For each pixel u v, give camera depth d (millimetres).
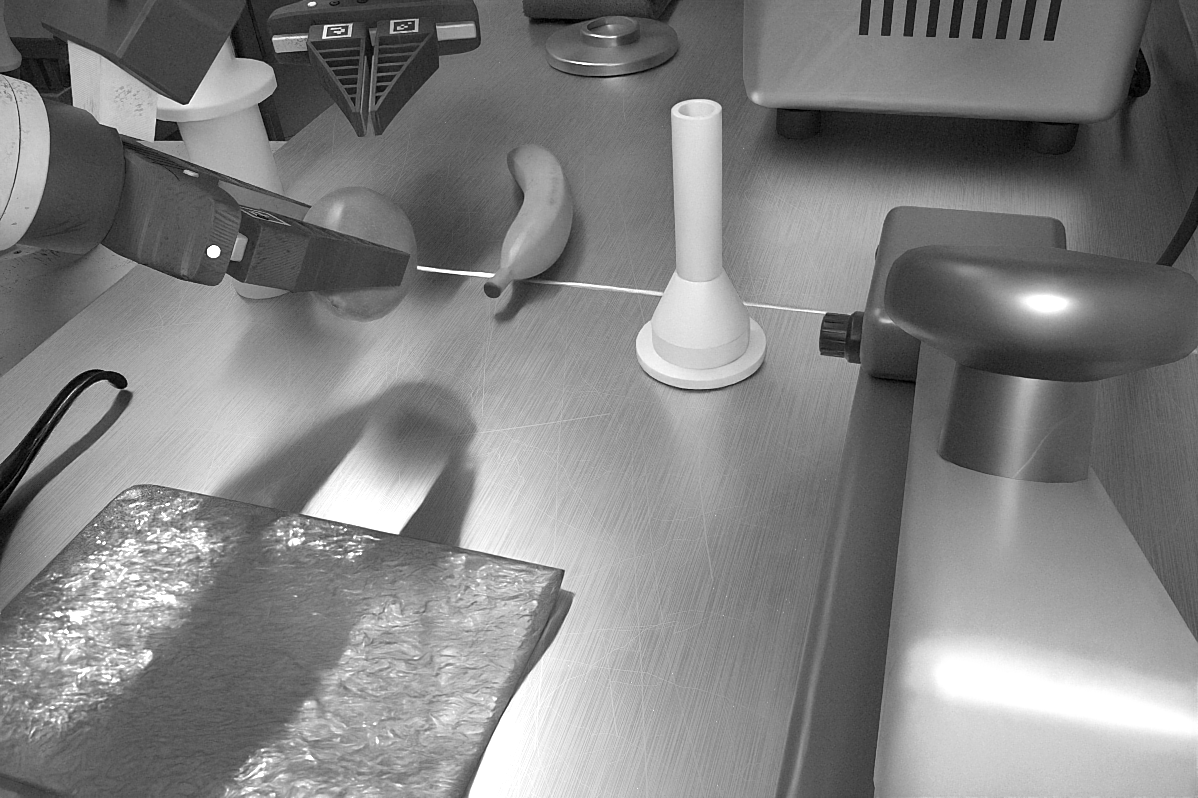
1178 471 453
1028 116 675
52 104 378
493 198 708
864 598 349
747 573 427
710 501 462
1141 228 611
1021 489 156
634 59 859
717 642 401
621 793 355
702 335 517
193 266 382
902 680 102
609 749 368
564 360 554
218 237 381
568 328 578
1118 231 610
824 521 446
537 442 503
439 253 655
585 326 578
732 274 608
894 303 165
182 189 380
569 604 422
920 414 220
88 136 380
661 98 819
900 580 129
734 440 492
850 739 308
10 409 560
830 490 461
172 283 653
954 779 99
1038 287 146
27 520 489
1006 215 469
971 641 101
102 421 545
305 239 405
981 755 98
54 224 378
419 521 467
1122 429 477
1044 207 639
